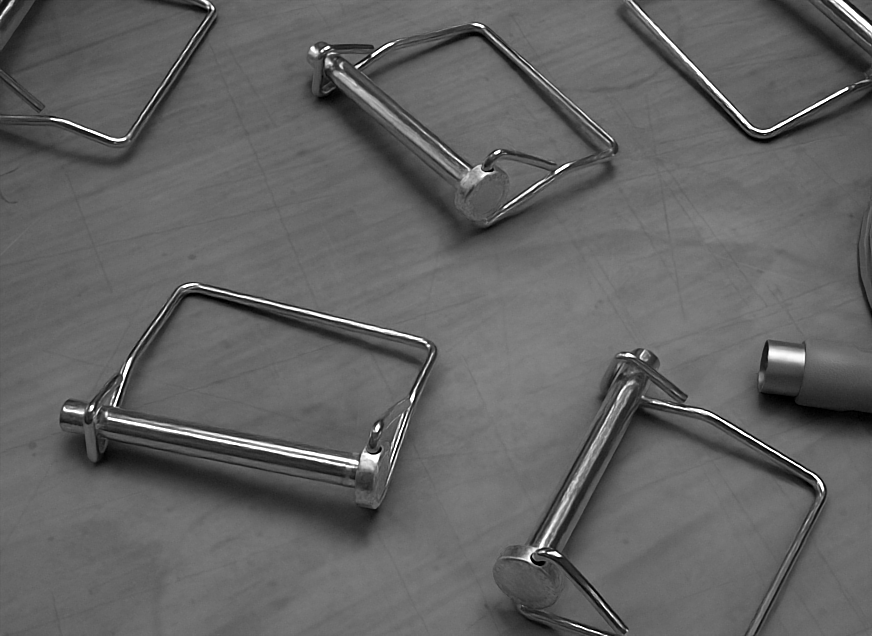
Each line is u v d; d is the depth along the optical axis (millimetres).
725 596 398
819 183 490
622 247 468
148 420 404
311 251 460
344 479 395
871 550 409
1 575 390
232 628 384
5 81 468
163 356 434
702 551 405
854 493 419
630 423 429
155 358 433
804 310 457
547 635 388
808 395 427
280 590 391
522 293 455
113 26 515
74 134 484
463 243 466
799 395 428
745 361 445
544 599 381
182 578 392
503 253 464
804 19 537
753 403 436
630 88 511
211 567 394
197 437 401
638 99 508
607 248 468
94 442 404
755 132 498
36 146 480
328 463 396
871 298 457
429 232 468
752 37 530
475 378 435
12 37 509
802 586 401
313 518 405
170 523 401
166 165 478
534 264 462
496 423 426
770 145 499
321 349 438
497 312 450
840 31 535
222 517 403
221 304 446
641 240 471
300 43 515
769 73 519
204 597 389
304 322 444
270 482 411
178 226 463
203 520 403
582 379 437
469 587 395
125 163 478
